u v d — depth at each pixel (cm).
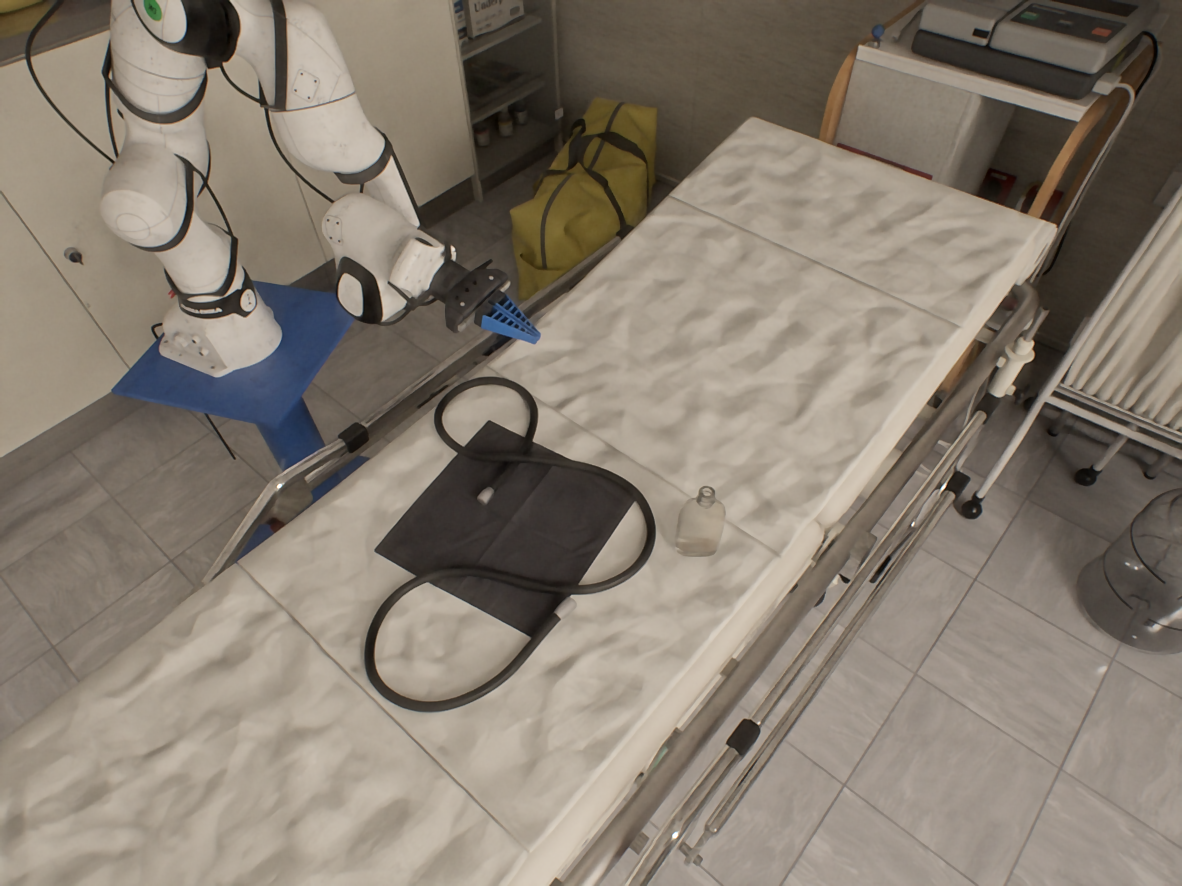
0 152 159.3
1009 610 168.0
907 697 156.7
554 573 101.5
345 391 218.5
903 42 156.7
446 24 225.7
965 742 150.6
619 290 132.3
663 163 275.1
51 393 193.1
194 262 117.3
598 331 128.7
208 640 97.1
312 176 218.1
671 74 248.8
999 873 136.1
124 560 185.0
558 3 261.6
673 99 254.5
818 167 138.4
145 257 193.4
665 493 109.1
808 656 94.0
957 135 152.8
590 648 94.7
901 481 115.6
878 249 126.8
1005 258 121.4
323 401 216.4
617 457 113.6
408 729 88.2
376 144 99.8
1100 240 193.3
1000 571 174.2
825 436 111.7
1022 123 188.6
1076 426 200.3
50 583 181.7
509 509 108.3
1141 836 139.2
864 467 109.2
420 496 110.3
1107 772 146.2
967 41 143.9
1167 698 154.7
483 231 265.2
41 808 84.7
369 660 93.1
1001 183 199.3
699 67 240.1
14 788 86.2
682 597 98.6
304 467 115.0
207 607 99.8
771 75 225.3
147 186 103.1
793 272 127.6
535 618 97.5
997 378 135.0
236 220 207.2
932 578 173.7
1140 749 148.6
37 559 186.1
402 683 92.6
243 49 88.3
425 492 110.7
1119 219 187.5
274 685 93.0
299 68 87.9
